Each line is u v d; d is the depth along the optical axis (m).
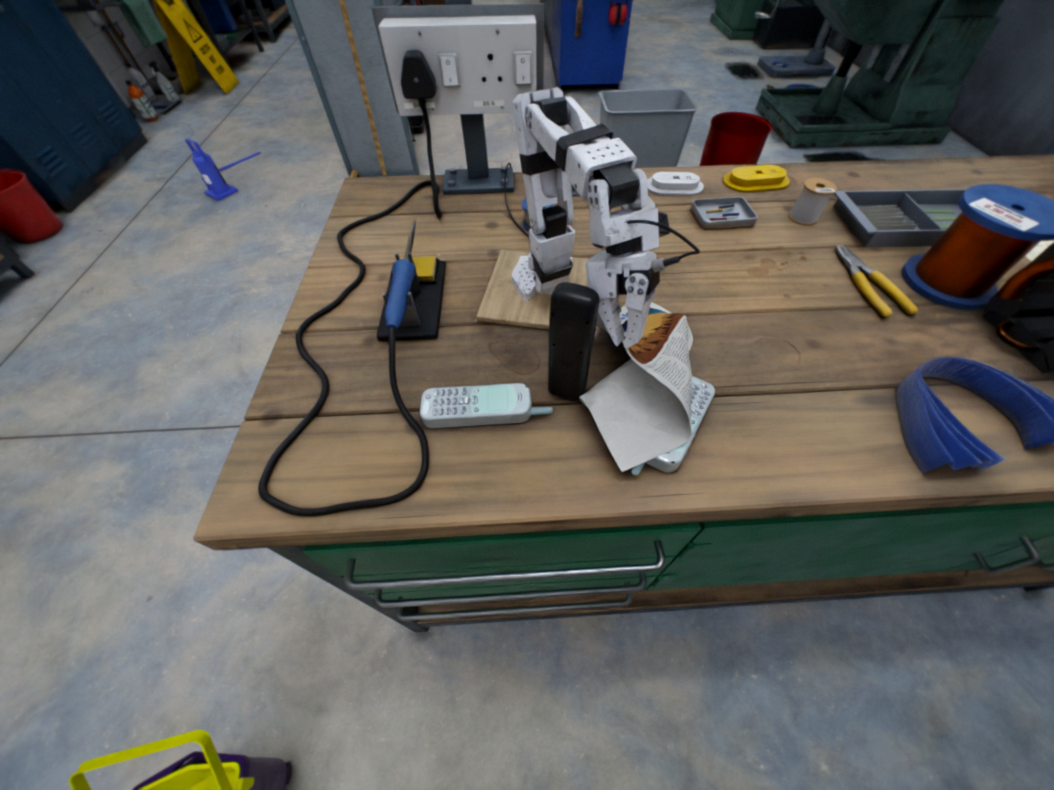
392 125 2.380
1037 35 2.444
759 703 1.046
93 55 2.940
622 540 0.535
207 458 1.454
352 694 1.059
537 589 0.736
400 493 0.453
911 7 2.361
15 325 1.842
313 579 1.220
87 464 1.442
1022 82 2.527
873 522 0.543
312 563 0.584
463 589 0.703
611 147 0.387
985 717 1.028
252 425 0.514
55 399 1.605
